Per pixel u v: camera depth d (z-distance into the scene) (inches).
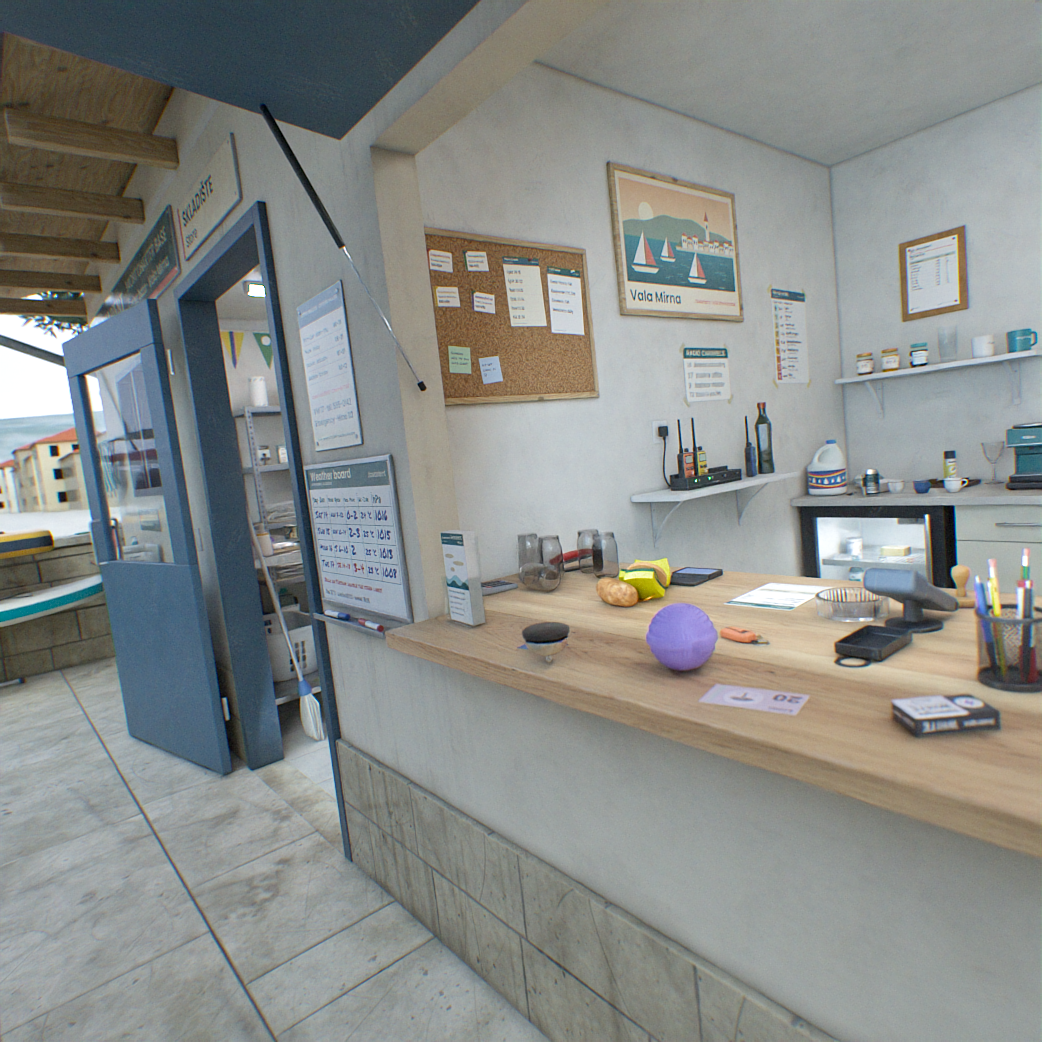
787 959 39.13
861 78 98.94
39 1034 65.23
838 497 119.39
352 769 83.39
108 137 97.06
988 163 113.25
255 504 207.30
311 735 130.51
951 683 36.61
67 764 131.17
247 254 92.40
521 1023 60.46
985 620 36.00
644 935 46.95
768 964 40.22
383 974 68.09
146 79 96.44
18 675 199.16
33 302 175.01
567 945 54.13
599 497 93.60
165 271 115.81
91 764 129.87
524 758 56.37
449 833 66.57
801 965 38.45
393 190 62.29
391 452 65.93
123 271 142.05
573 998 54.58
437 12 44.58
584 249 90.49
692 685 40.45
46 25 44.73
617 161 95.17
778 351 121.86
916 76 100.15
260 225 79.95
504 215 82.76
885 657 41.53
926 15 84.73
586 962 52.53
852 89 102.01
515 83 83.62
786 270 123.35
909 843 32.69
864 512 116.78
